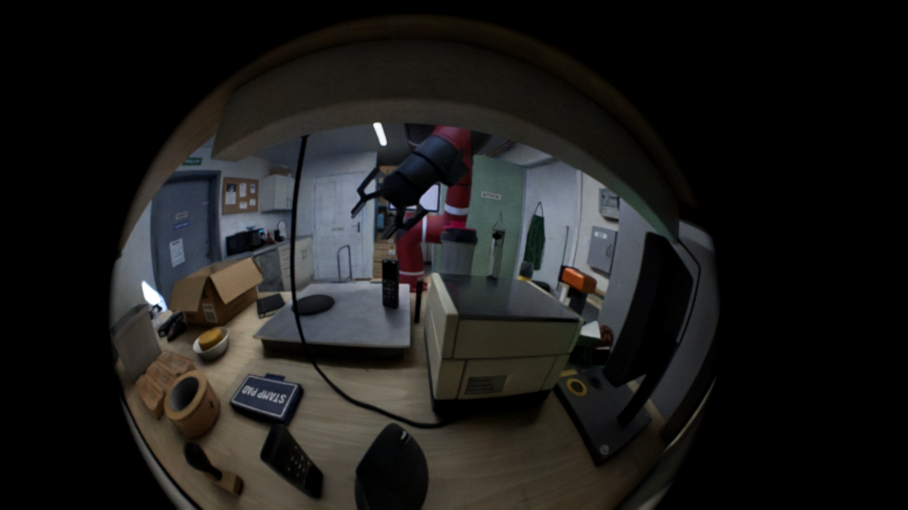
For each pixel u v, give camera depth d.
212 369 0.253
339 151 2.491
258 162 1.805
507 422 0.234
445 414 0.251
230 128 0.058
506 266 2.352
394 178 0.310
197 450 0.074
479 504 0.136
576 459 0.157
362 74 0.060
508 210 2.038
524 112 0.075
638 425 0.144
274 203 2.291
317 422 0.221
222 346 0.296
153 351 0.180
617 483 0.092
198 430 0.125
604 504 0.076
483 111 0.081
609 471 0.117
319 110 0.075
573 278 0.403
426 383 0.305
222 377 0.245
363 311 0.413
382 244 3.210
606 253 0.855
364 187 0.307
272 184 2.136
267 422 0.200
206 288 0.334
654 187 0.073
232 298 0.391
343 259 3.600
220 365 0.269
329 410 0.242
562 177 1.913
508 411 0.251
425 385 0.301
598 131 0.066
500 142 1.872
